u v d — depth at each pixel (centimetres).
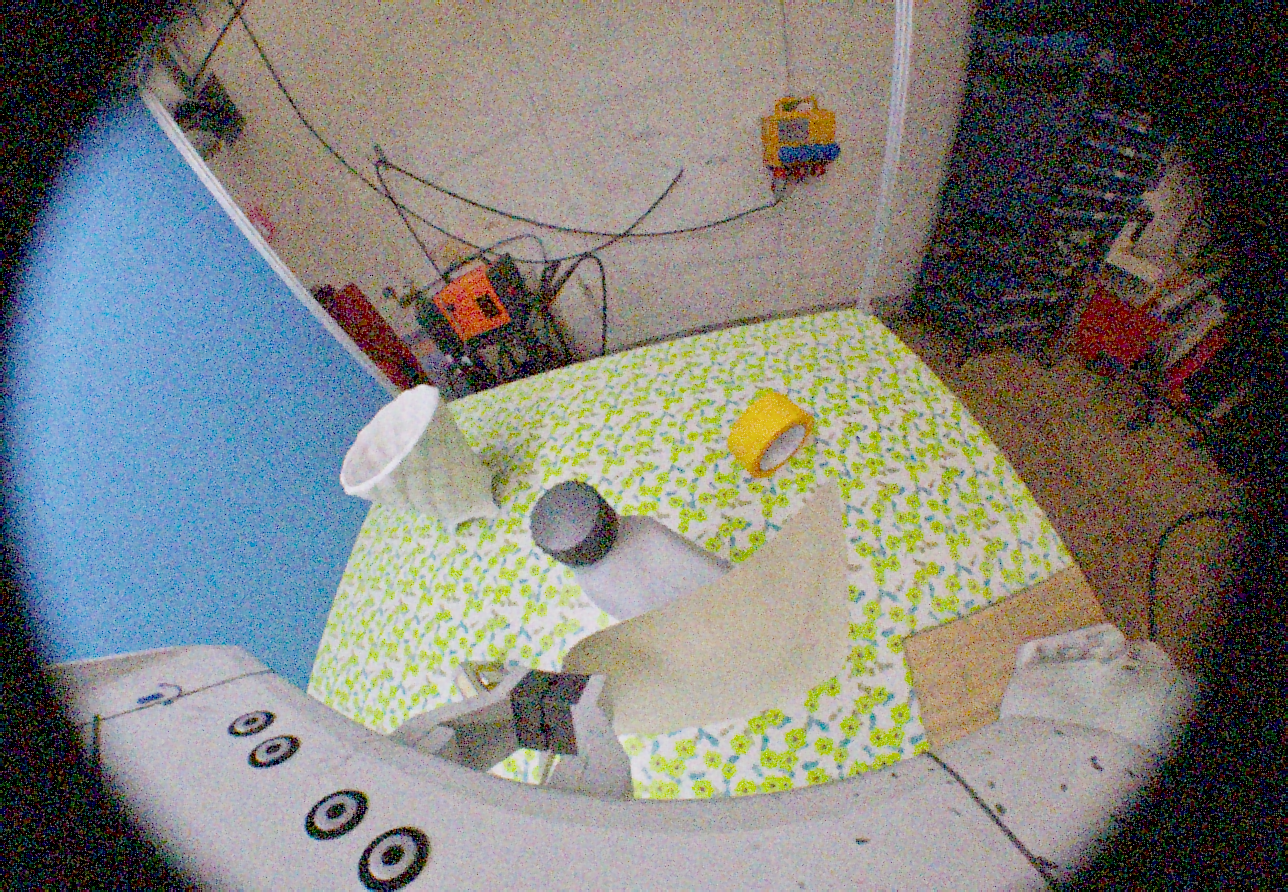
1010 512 22.5
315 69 42.8
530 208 106.6
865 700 18.9
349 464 33.7
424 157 82.0
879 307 143.6
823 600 13.6
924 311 134.0
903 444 33.9
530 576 38.2
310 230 91.0
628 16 51.7
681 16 51.3
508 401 67.6
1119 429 53.0
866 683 19.8
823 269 128.8
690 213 111.5
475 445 60.7
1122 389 58.7
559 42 57.5
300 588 37.4
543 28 53.0
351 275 114.8
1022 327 84.3
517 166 92.0
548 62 62.6
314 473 46.2
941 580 22.5
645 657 9.9
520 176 95.3
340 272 111.9
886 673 19.6
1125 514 39.2
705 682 11.1
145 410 17.0
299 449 43.6
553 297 97.5
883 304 141.7
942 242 105.1
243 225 28.8
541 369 115.0
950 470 29.1
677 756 20.8
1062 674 8.7
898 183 88.1
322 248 99.7
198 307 24.2
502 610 35.8
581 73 66.8
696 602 9.0
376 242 105.2
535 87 69.1
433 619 36.9
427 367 163.0
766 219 111.6
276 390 39.6
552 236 117.6
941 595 21.6
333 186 79.8
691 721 16.1
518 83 67.2
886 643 21.4
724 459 41.8
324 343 51.0
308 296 45.3
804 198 101.9
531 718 5.5
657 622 8.8
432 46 50.7
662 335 164.2
